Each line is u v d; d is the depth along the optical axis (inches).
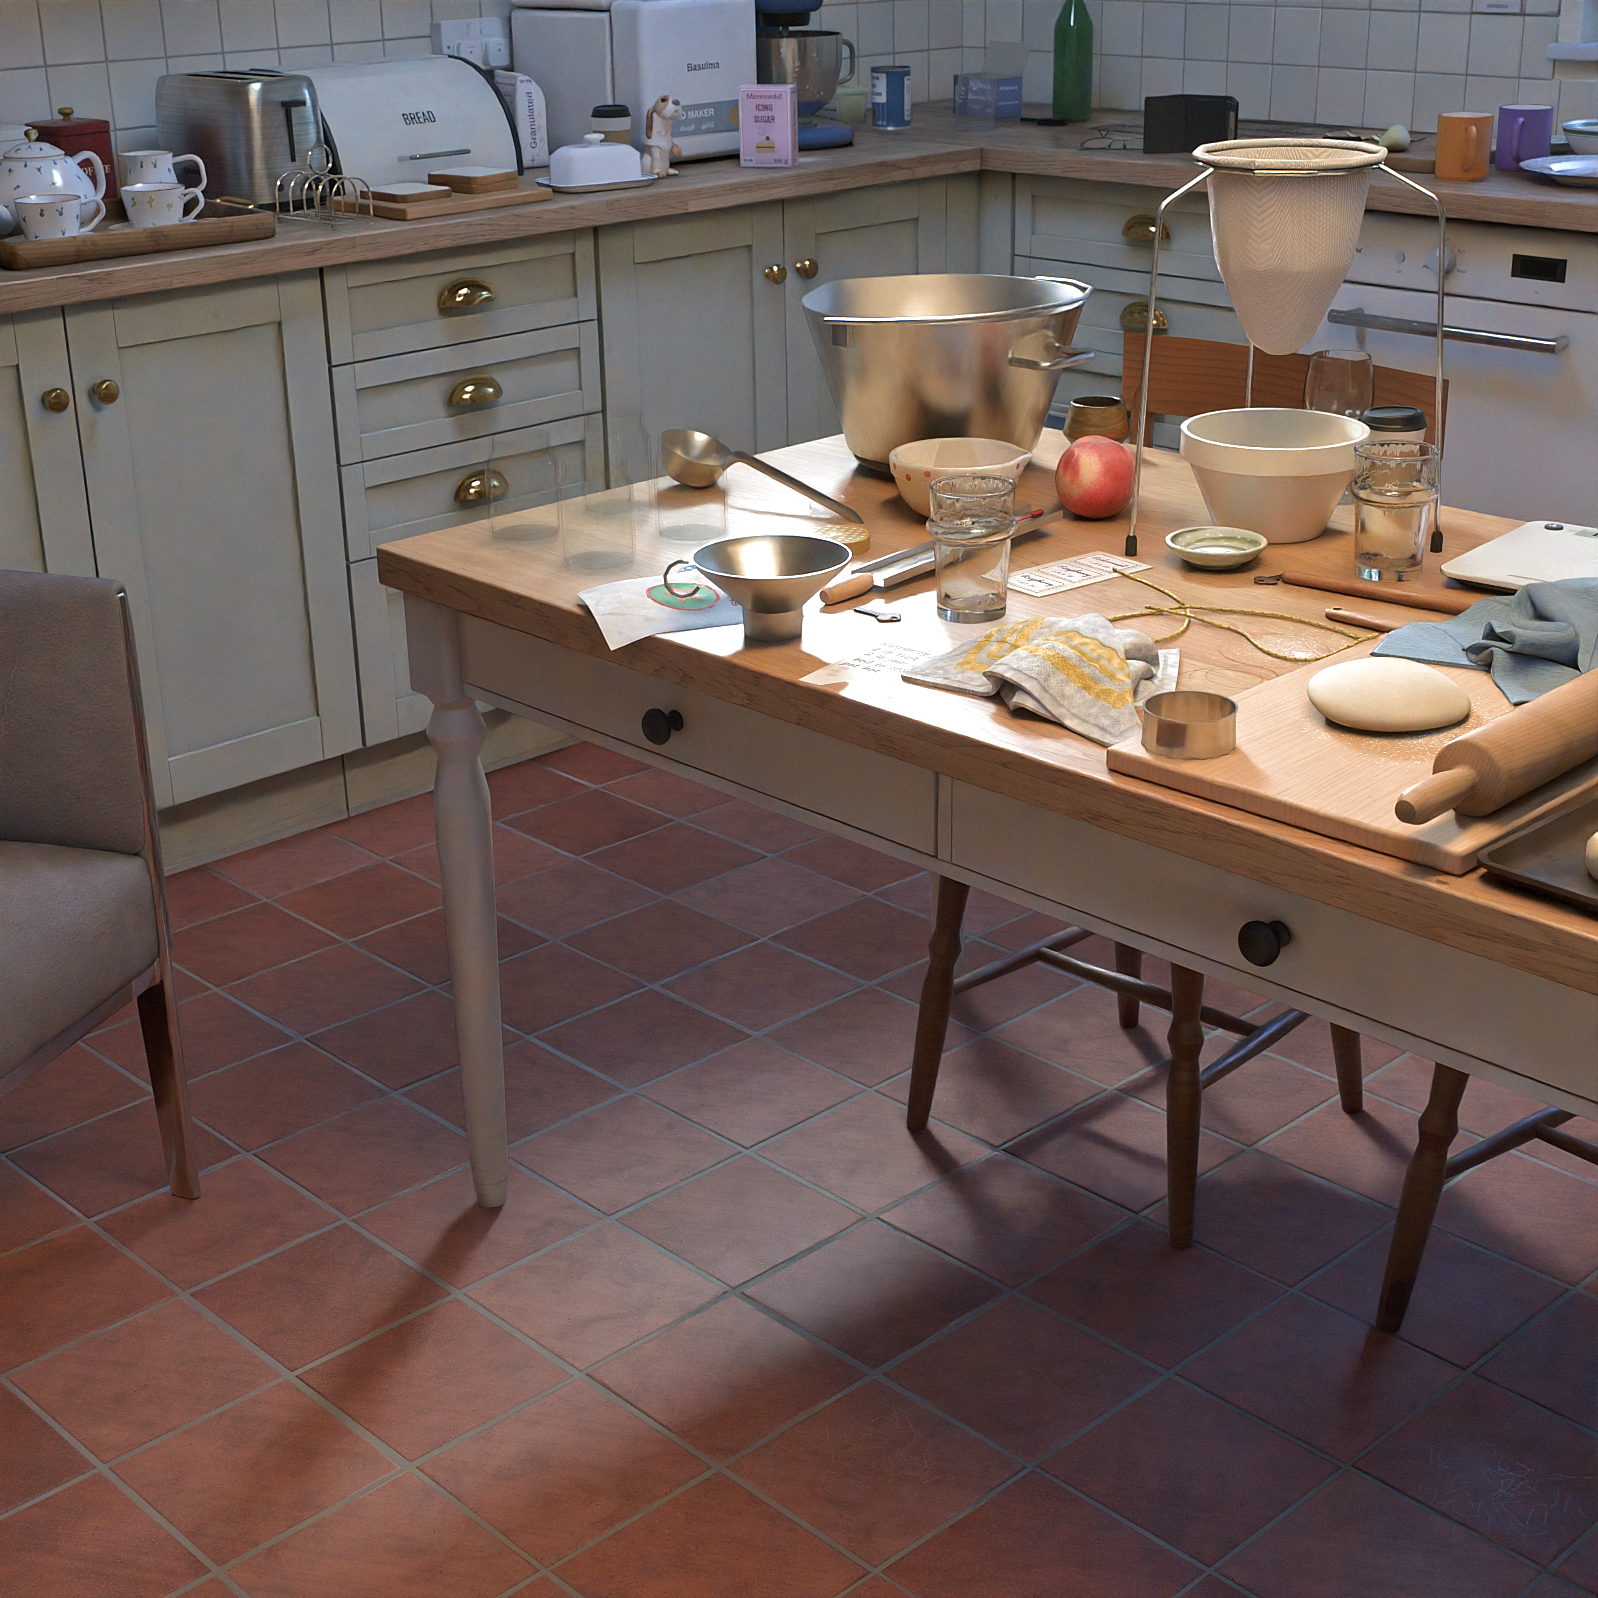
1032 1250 101.29
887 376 99.20
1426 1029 65.56
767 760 83.08
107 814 98.74
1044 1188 105.94
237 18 151.70
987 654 78.74
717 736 84.75
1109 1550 83.45
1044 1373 93.17
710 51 158.12
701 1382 93.04
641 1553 83.75
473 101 154.25
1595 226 135.41
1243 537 91.22
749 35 160.25
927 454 98.75
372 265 136.74
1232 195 88.25
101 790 98.16
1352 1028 67.53
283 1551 84.26
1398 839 63.77
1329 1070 115.72
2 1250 102.85
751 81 161.38
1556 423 142.58
